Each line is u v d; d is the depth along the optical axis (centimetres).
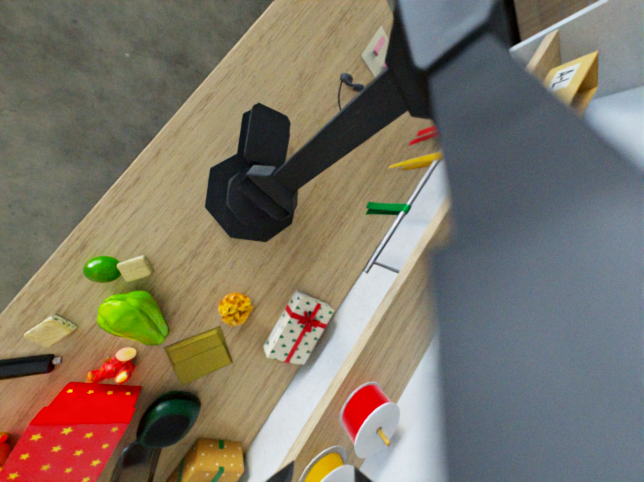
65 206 92.6
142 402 44.6
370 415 28.4
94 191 96.0
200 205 42.2
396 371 36.6
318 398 53.2
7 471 30.1
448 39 7.6
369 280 63.7
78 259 35.3
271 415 61.5
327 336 63.2
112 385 41.0
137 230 38.3
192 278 44.3
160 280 41.6
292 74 45.5
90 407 35.7
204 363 48.5
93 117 91.2
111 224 36.4
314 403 53.2
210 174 41.2
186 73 103.0
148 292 41.0
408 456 33.6
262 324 54.5
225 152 42.4
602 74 40.9
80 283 36.0
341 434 32.7
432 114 9.7
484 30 7.1
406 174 68.5
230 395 54.2
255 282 51.2
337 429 32.0
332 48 48.5
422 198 67.3
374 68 54.5
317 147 24.3
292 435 52.6
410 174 69.4
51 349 36.0
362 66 53.1
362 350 31.0
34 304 33.9
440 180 66.0
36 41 80.1
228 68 39.8
